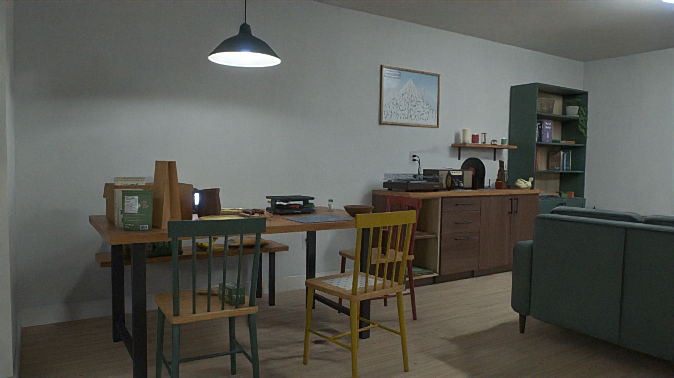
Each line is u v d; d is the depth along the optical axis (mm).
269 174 3930
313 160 4142
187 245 3603
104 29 3221
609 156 5962
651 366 2599
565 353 2782
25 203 3032
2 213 2046
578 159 5792
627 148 5775
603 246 2601
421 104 4746
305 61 4049
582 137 5745
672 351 2313
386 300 3663
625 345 2514
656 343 2376
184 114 3539
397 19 4542
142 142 3393
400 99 4602
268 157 3917
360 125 4384
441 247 4296
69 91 3131
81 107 3174
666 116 5402
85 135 3196
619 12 4162
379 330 3140
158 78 3426
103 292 3308
